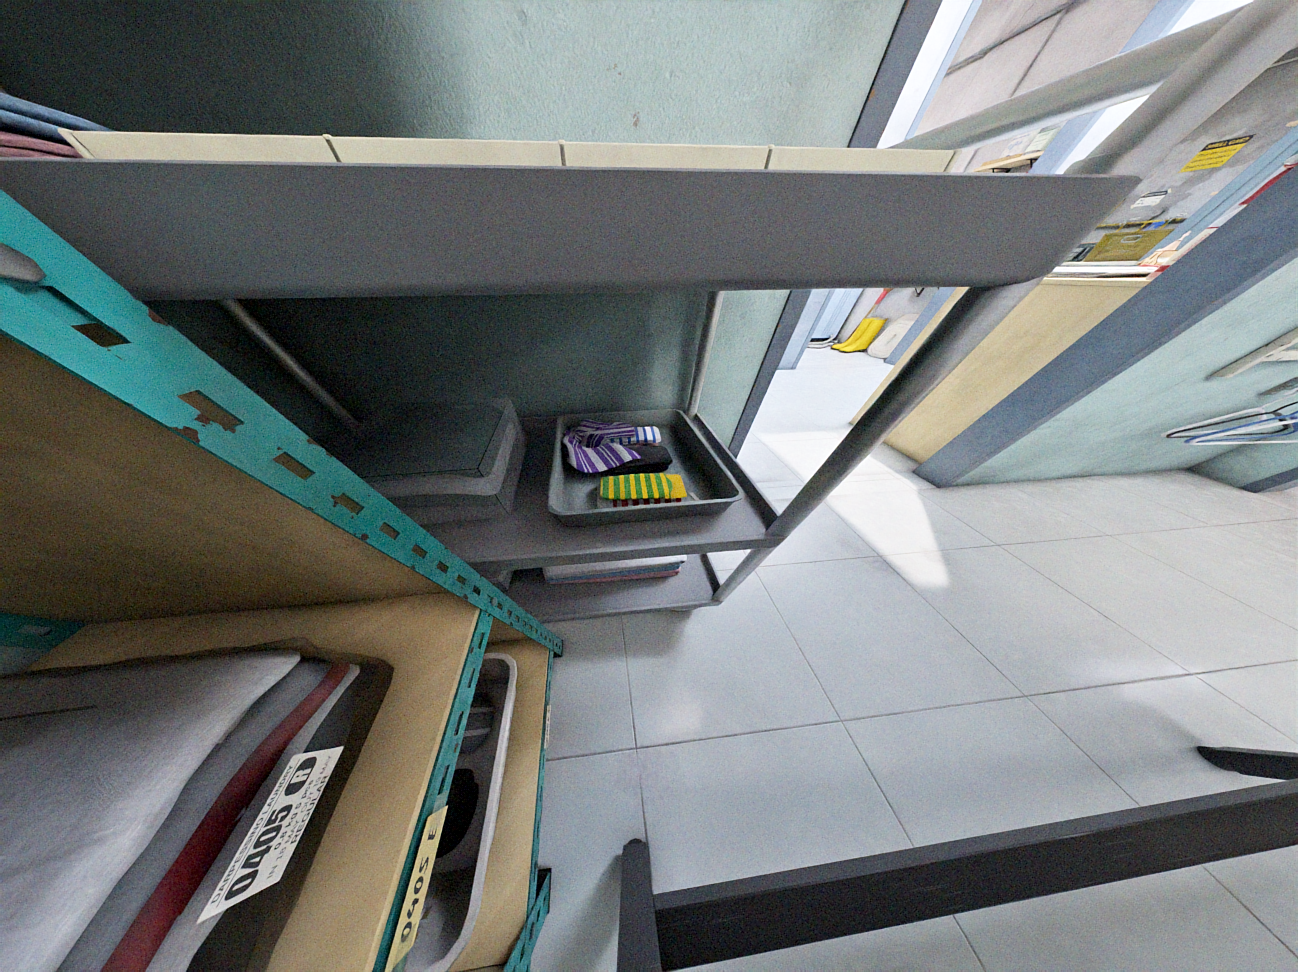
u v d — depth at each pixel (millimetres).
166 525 176
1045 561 844
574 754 516
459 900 308
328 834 180
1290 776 440
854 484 1150
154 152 112
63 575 211
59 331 79
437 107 316
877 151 130
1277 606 728
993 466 1041
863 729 541
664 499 417
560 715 562
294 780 158
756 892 297
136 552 196
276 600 289
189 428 102
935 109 2196
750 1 284
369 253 104
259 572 237
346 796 193
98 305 86
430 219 98
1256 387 829
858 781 486
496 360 550
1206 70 94
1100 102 145
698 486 458
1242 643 658
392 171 89
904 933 375
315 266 105
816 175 99
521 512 418
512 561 332
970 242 119
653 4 280
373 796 193
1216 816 335
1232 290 576
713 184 98
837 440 1443
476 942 315
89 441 124
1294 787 360
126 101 295
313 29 274
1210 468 1159
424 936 275
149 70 283
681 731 541
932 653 646
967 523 971
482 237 103
